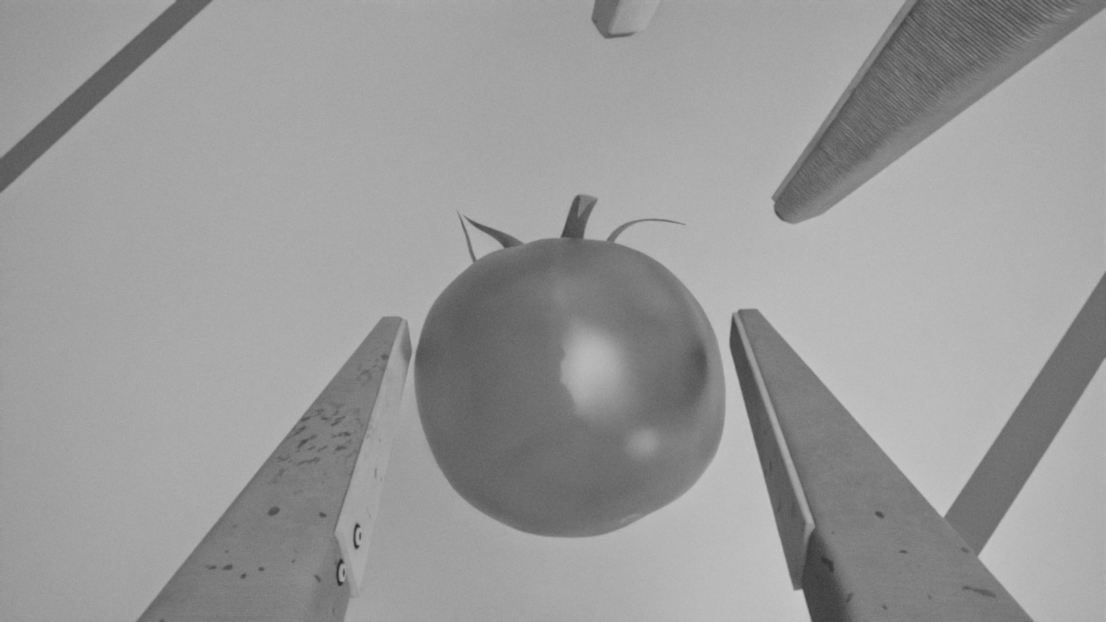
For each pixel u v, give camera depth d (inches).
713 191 13.67
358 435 5.16
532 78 14.81
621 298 5.71
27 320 13.92
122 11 16.30
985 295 12.62
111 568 12.25
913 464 11.80
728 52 14.65
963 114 13.80
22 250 14.44
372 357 5.90
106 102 15.48
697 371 5.88
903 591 3.97
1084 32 14.19
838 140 4.33
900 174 13.49
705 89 14.41
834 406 5.25
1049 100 13.75
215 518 12.39
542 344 5.53
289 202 14.31
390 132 14.65
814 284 12.92
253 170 14.62
